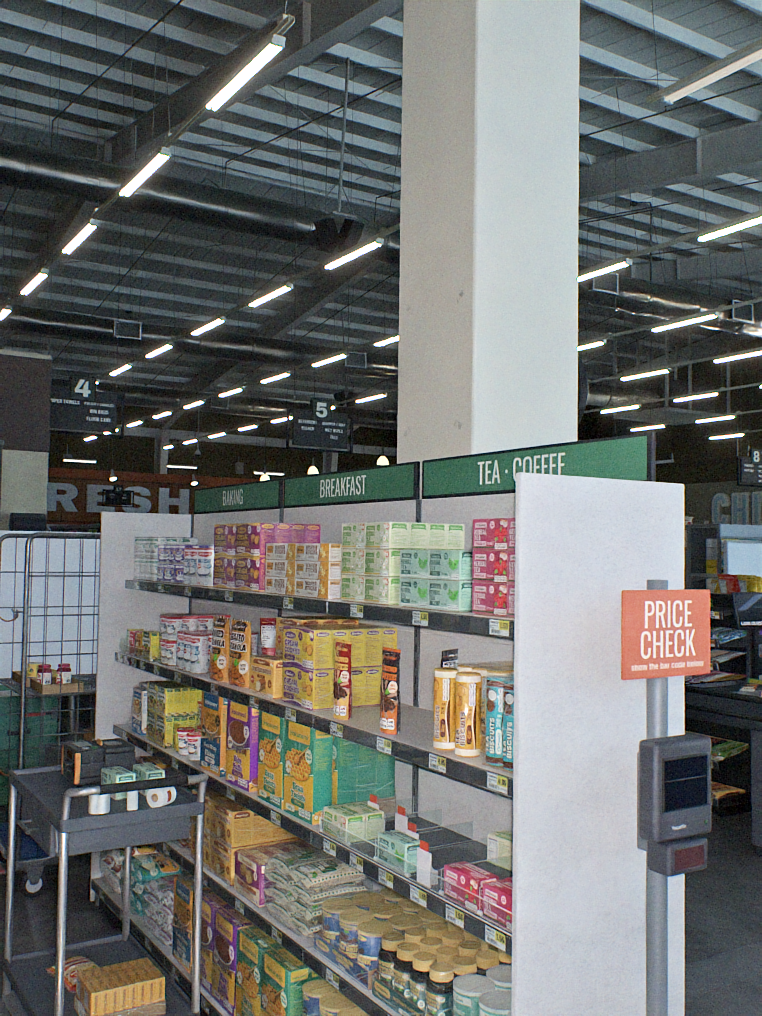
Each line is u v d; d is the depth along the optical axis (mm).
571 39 3371
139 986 2955
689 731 6907
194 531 4817
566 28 3361
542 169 3281
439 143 3310
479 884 2255
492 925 2188
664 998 1997
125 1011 2928
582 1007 2081
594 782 2121
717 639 6328
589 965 2096
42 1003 3047
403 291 3466
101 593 4611
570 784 2085
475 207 3129
